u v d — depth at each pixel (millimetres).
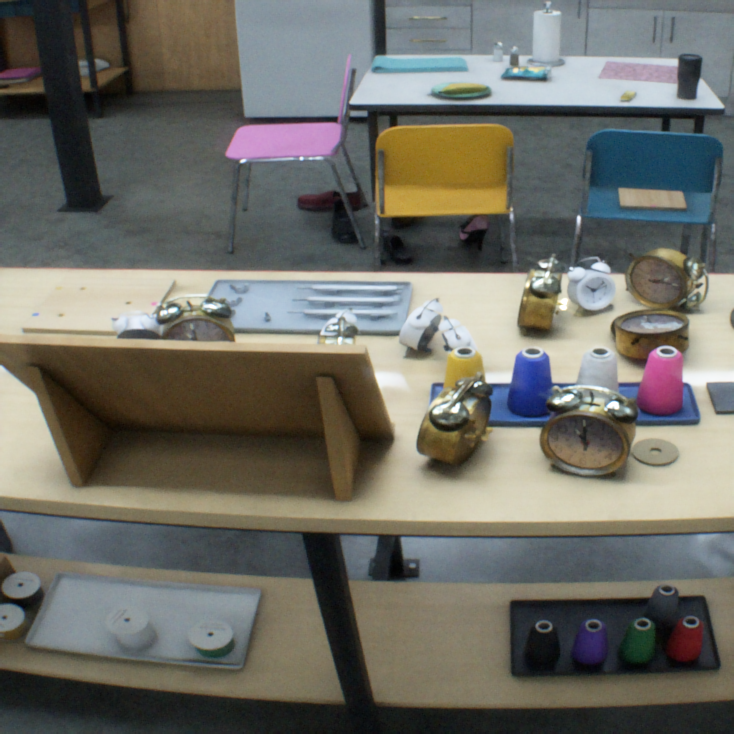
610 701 1449
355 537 2113
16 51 5565
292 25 4818
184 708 1584
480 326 1523
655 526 1097
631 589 1718
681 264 1547
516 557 2067
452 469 1176
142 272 1673
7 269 1666
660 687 1478
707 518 1092
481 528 1090
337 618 1234
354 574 1994
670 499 1124
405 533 1093
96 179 3977
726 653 1552
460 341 1332
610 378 1262
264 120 5161
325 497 1113
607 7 4980
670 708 1641
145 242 3623
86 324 1465
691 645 1510
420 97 3177
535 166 4504
